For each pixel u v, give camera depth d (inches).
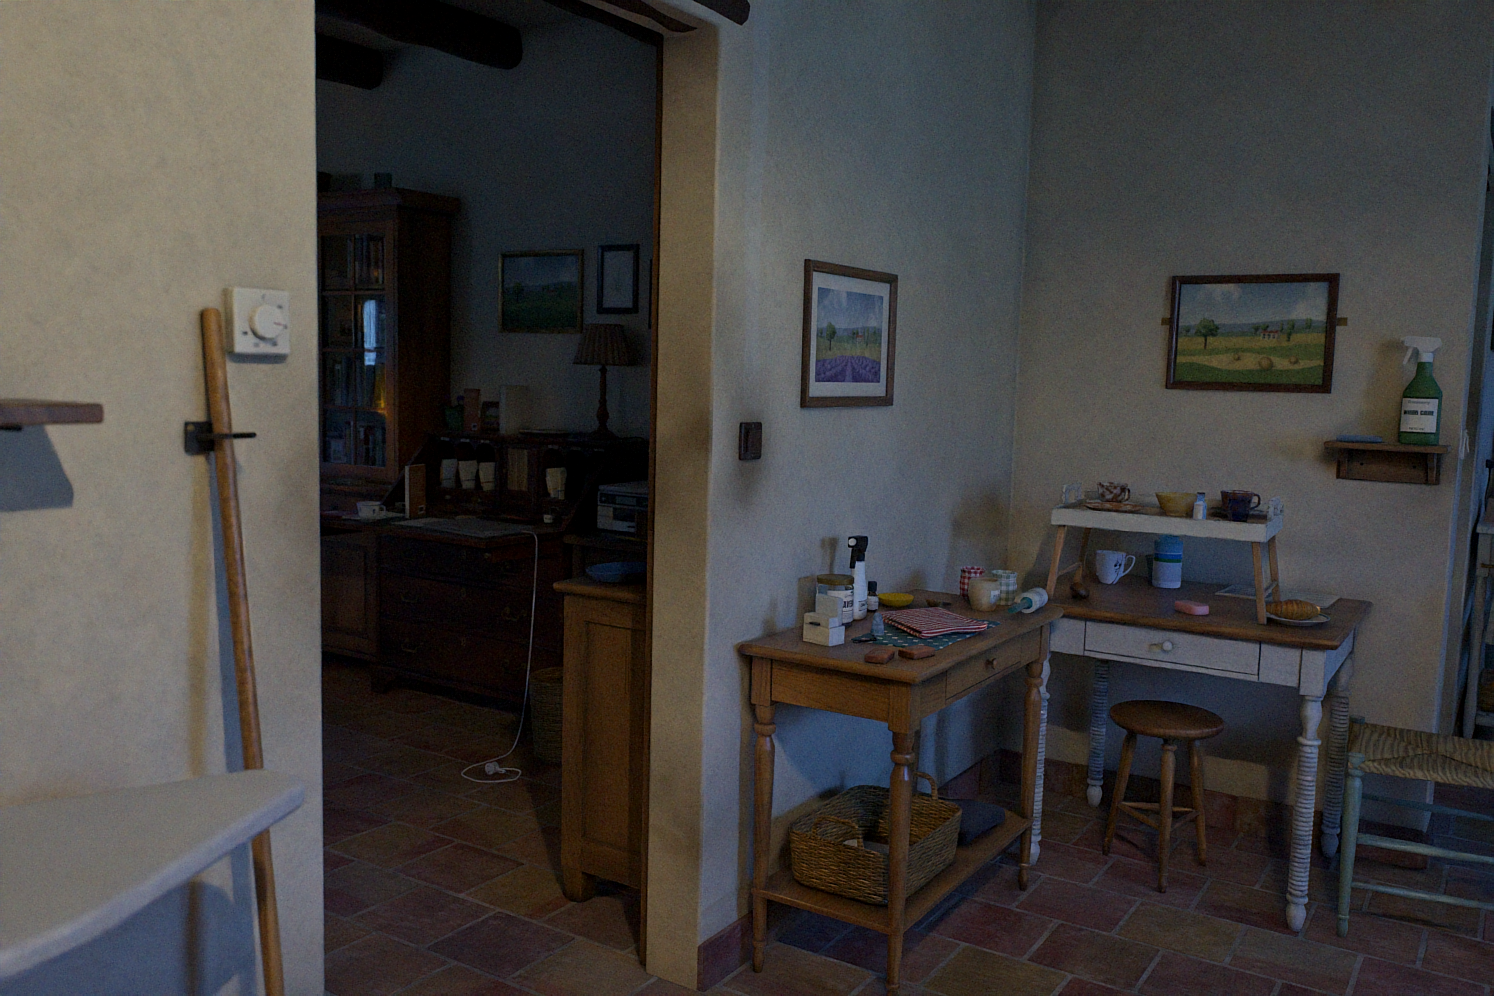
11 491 55.04
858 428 123.04
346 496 206.04
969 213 141.98
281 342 65.08
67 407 50.95
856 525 124.33
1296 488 141.81
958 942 116.98
